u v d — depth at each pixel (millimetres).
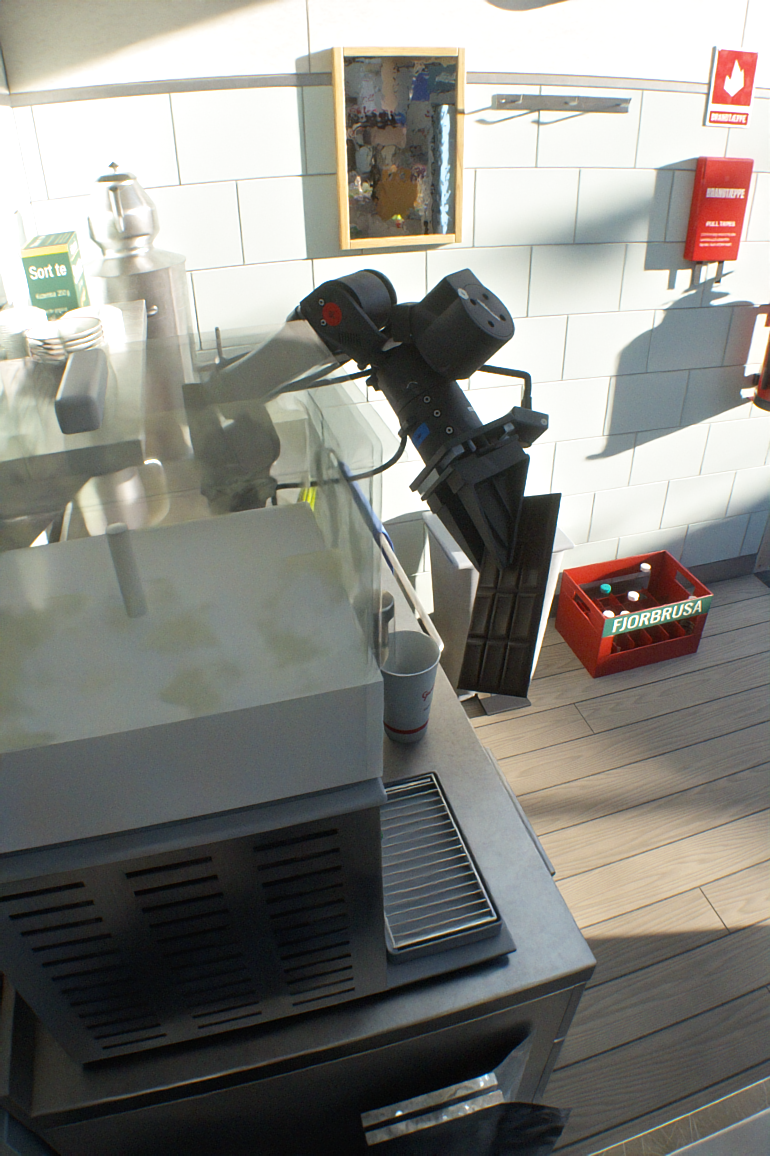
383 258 1803
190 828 481
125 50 1396
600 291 2013
